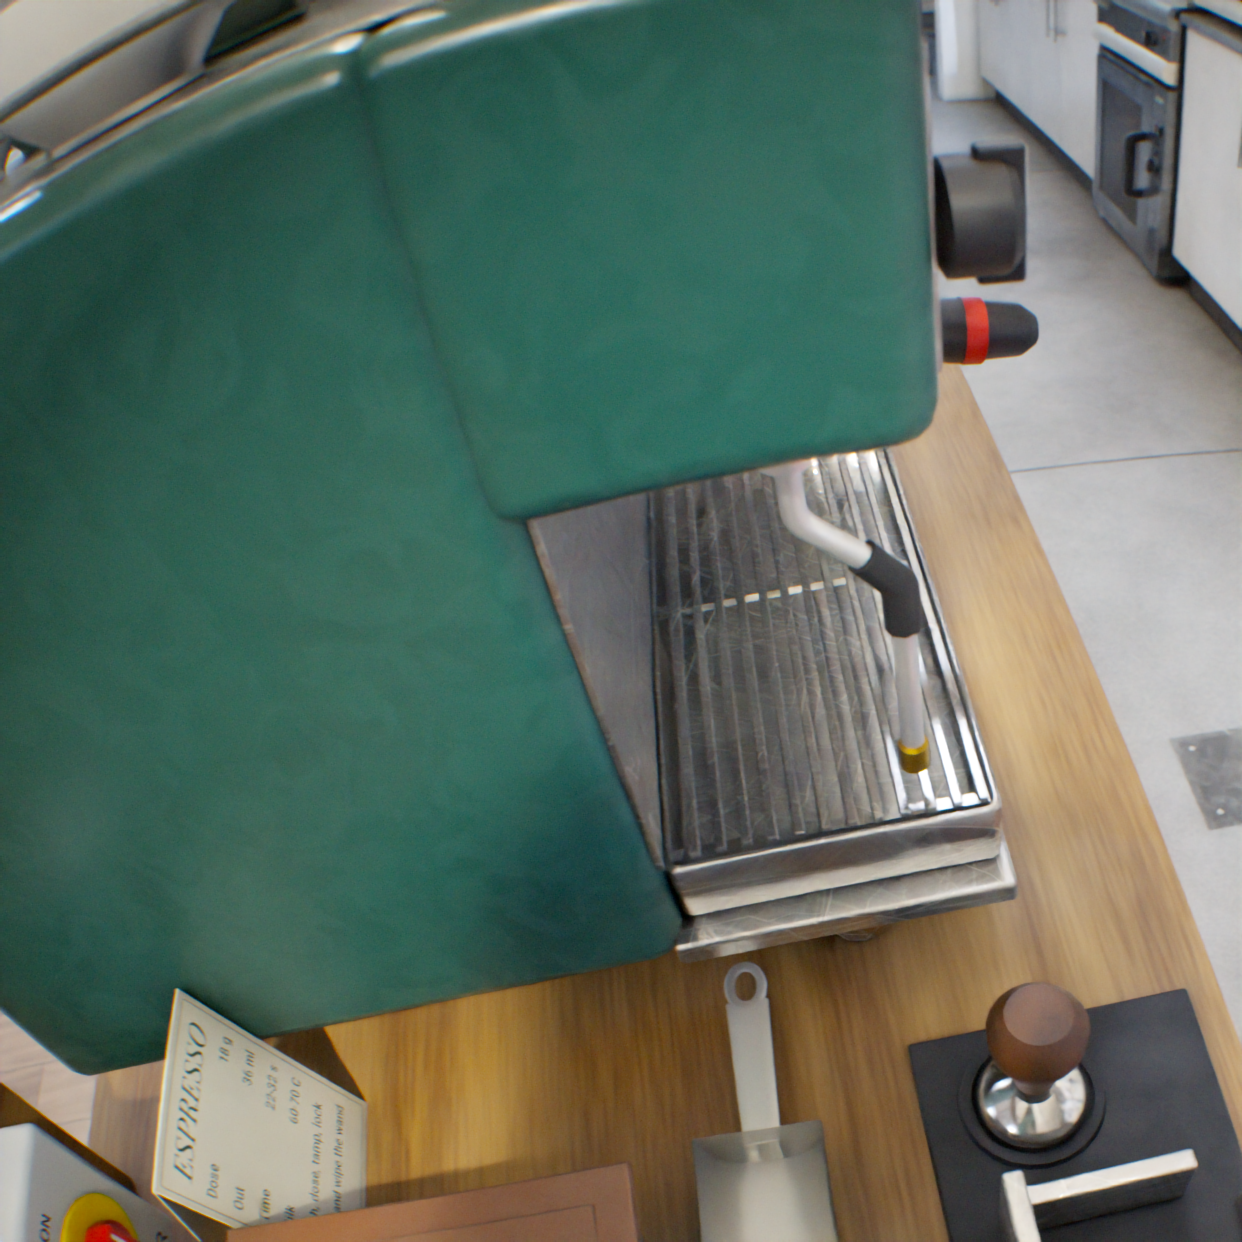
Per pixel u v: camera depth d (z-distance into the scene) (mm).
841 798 563
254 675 331
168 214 191
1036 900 636
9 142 245
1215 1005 597
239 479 269
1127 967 611
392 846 421
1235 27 1976
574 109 211
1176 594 2107
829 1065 586
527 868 453
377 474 286
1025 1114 543
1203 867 1766
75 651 294
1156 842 654
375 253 228
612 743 422
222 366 237
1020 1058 487
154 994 458
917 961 617
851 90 224
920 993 607
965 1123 557
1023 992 495
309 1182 508
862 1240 536
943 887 539
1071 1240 527
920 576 595
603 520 466
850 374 300
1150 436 2408
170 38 184
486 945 490
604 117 215
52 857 366
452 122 203
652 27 197
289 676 337
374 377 259
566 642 374
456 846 431
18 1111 451
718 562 610
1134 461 2352
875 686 551
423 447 283
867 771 522
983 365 2599
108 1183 447
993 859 547
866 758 526
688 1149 563
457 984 510
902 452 872
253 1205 461
